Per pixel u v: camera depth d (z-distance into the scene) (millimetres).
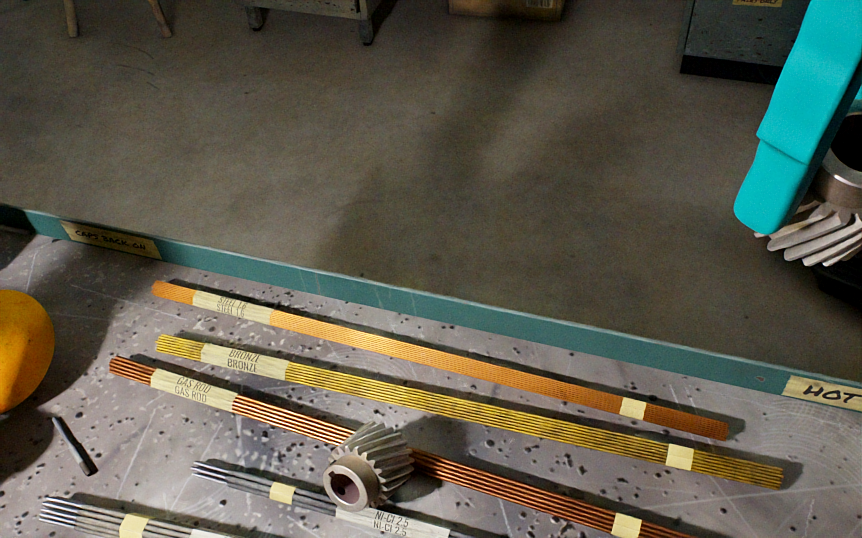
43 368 592
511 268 1743
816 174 256
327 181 1969
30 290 678
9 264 700
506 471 541
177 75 2316
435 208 1883
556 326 587
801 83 219
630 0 2441
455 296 1699
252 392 595
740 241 1756
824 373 1519
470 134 2057
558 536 508
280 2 2284
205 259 667
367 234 1839
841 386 539
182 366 615
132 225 1905
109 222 1917
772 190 251
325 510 521
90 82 2318
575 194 1886
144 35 2473
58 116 2216
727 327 1604
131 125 2169
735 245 1749
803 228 274
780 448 540
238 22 2491
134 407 593
